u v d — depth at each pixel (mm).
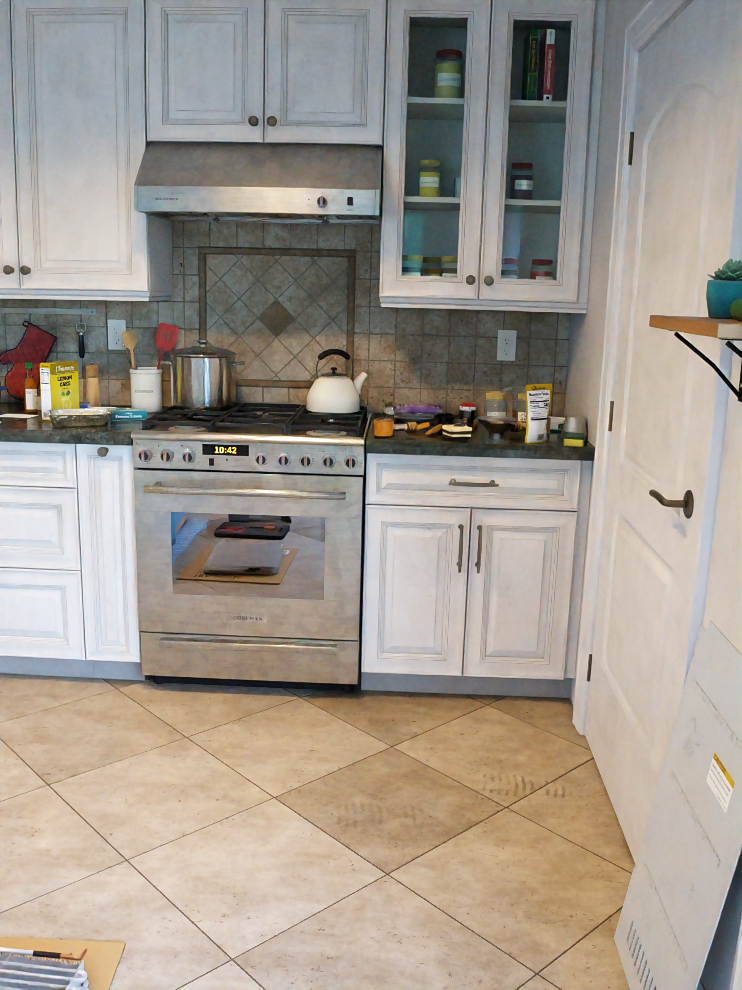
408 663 3139
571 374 3421
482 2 2931
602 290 2915
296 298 3492
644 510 2322
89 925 2002
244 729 2936
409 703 3154
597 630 2817
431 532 3040
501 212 3074
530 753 2830
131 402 3459
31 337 3515
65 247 3149
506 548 3035
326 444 2938
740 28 1658
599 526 2802
